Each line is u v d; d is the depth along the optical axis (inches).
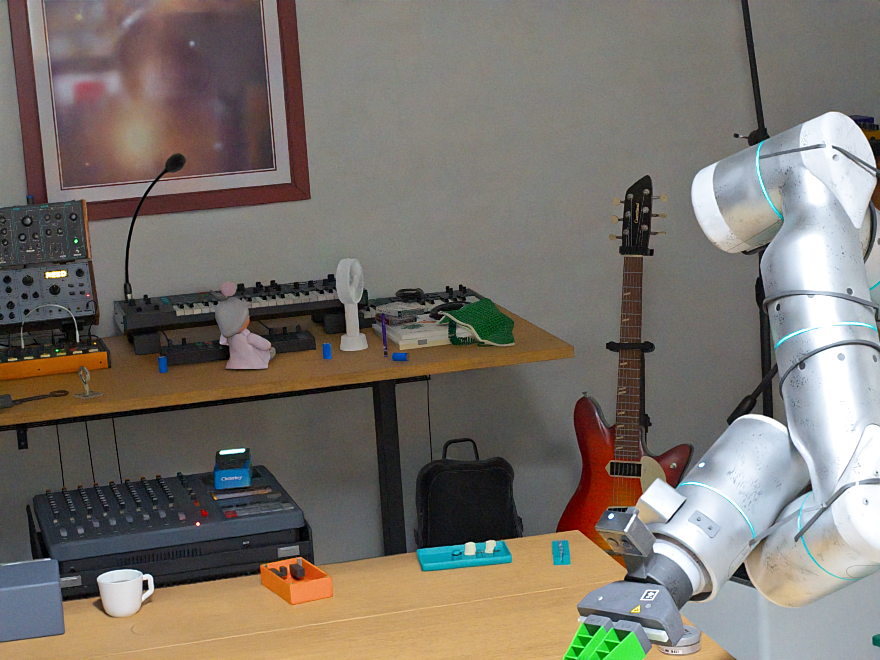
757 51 213.00
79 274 189.19
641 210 187.03
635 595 79.00
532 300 211.35
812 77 215.04
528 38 206.56
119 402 170.33
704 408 218.27
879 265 90.11
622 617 78.67
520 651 101.28
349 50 202.16
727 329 217.41
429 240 207.49
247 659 102.75
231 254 202.60
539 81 207.60
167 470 204.63
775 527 80.46
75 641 107.21
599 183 211.05
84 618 110.84
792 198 83.73
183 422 204.22
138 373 180.56
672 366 216.53
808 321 81.02
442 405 210.79
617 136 210.69
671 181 213.01
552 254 211.06
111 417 199.11
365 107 203.52
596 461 188.36
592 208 211.32
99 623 109.84
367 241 205.87
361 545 211.12
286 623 107.79
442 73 204.92
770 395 201.66
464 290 200.21
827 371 80.12
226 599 112.43
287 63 199.95
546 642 102.30
